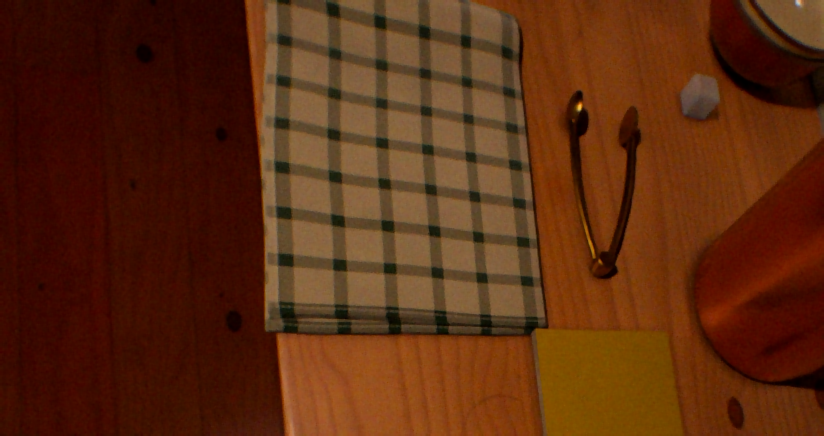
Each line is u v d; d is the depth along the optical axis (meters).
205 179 1.231
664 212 0.469
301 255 0.350
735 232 0.410
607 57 0.482
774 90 0.549
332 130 0.375
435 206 0.391
